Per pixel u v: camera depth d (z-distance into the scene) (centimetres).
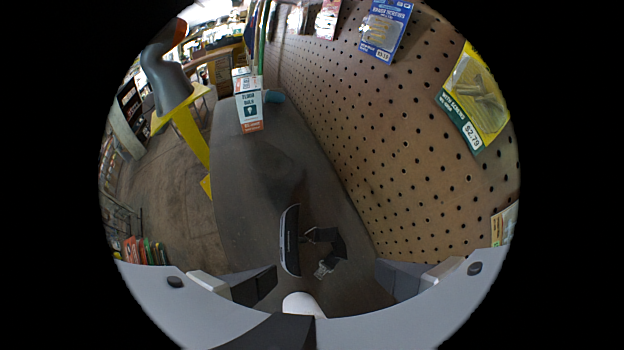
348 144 22.5
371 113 15.4
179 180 95.3
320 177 27.3
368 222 23.3
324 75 20.3
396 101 11.1
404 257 15.3
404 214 14.9
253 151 27.0
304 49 21.1
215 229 88.4
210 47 100.9
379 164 17.4
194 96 30.4
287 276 17.5
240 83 20.2
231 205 20.9
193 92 31.9
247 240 19.0
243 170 24.5
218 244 83.4
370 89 13.6
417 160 11.5
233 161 24.9
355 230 23.6
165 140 108.5
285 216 19.2
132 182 57.5
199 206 92.3
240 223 20.0
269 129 30.8
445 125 6.7
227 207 20.6
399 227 16.1
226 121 29.7
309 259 19.7
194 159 110.6
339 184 27.5
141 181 69.4
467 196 5.7
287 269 15.7
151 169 84.0
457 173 6.8
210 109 151.4
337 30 11.0
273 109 34.9
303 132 32.4
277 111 34.8
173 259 57.6
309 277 18.1
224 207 20.4
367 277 19.3
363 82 14.0
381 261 6.9
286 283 16.9
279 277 17.2
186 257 65.9
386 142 15.0
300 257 19.6
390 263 5.8
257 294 5.2
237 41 127.8
